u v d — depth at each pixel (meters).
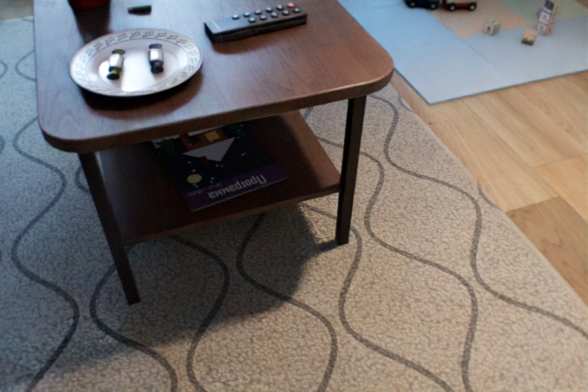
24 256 1.154
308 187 1.064
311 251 1.163
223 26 0.907
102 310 1.057
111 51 0.872
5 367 0.967
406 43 1.802
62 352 0.991
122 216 1.008
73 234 1.200
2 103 1.559
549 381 0.942
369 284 1.100
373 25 1.894
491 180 1.334
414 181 1.317
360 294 1.083
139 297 1.063
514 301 1.065
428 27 1.883
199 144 1.153
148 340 1.010
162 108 0.776
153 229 0.985
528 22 1.917
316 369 0.967
